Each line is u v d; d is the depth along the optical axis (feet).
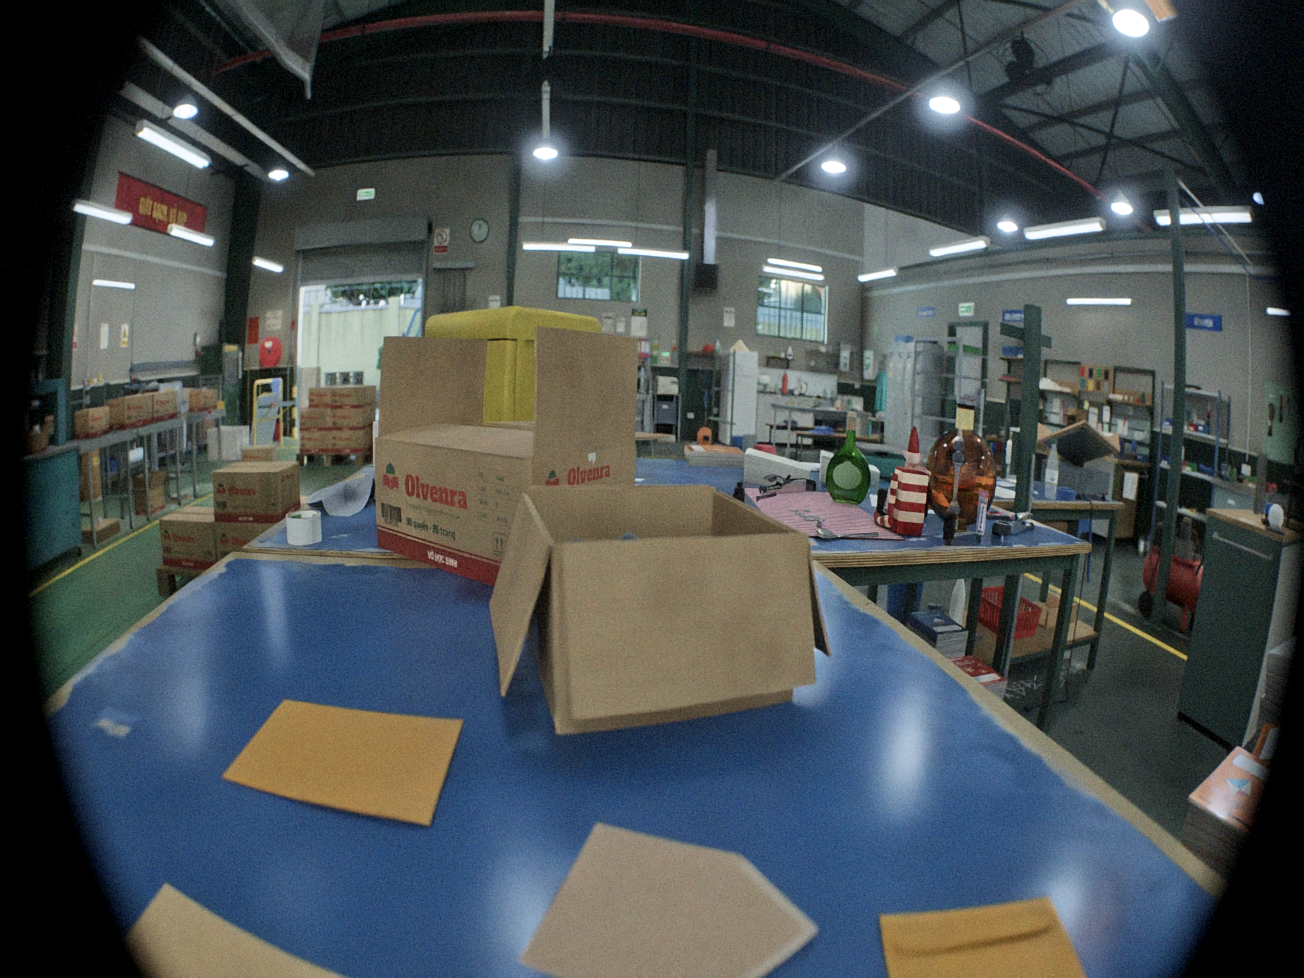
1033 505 7.448
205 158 11.556
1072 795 1.580
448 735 1.913
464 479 3.461
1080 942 0.997
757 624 2.142
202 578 2.902
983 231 41.121
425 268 33.930
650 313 37.381
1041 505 7.487
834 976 1.108
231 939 0.890
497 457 3.317
